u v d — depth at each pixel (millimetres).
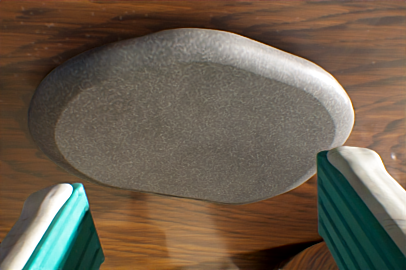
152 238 218
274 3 125
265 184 160
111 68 114
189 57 114
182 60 114
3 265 69
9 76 135
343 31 135
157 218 205
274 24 131
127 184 151
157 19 125
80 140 132
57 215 83
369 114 165
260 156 147
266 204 205
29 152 162
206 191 159
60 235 80
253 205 205
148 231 213
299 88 125
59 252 78
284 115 133
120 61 114
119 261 233
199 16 126
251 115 132
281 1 125
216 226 216
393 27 136
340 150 88
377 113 165
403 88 156
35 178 174
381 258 61
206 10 125
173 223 209
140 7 122
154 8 123
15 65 132
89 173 145
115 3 120
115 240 216
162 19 126
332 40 137
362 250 71
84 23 124
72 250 84
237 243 231
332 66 145
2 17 120
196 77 118
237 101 127
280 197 202
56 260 77
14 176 171
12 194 180
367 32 136
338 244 84
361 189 75
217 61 115
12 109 145
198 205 200
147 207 197
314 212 215
